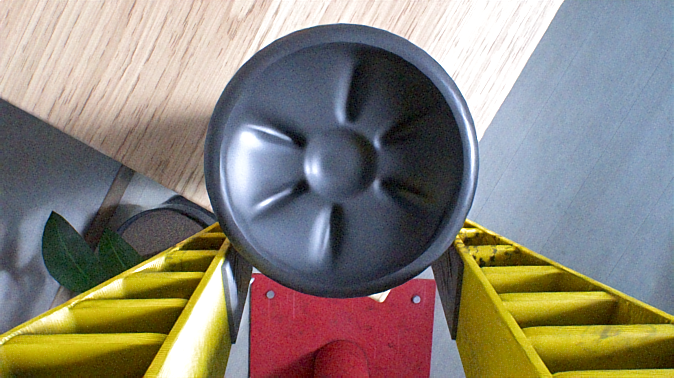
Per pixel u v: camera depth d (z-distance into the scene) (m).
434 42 0.285
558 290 0.083
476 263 0.084
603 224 1.185
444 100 0.082
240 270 0.099
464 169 0.083
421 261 0.085
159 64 0.284
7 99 0.287
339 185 0.093
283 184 0.091
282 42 0.081
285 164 0.090
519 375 0.060
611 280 1.205
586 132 1.153
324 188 0.092
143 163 0.292
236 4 0.280
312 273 0.087
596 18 1.117
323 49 0.082
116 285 0.080
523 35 0.285
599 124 1.151
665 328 0.064
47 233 0.678
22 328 0.066
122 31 0.282
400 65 0.082
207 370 0.077
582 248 1.192
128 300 0.074
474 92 0.289
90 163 0.926
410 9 0.282
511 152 1.158
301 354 1.208
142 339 0.064
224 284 0.088
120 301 0.074
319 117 0.089
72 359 0.064
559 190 1.172
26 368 0.065
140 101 0.287
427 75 0.081
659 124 1.153
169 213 0.942
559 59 1.129
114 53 0.283
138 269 0.085
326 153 0.092
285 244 0.089
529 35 0.285
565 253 1.194
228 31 0.282
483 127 0.292
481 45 0.285
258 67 0.081
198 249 0.100
